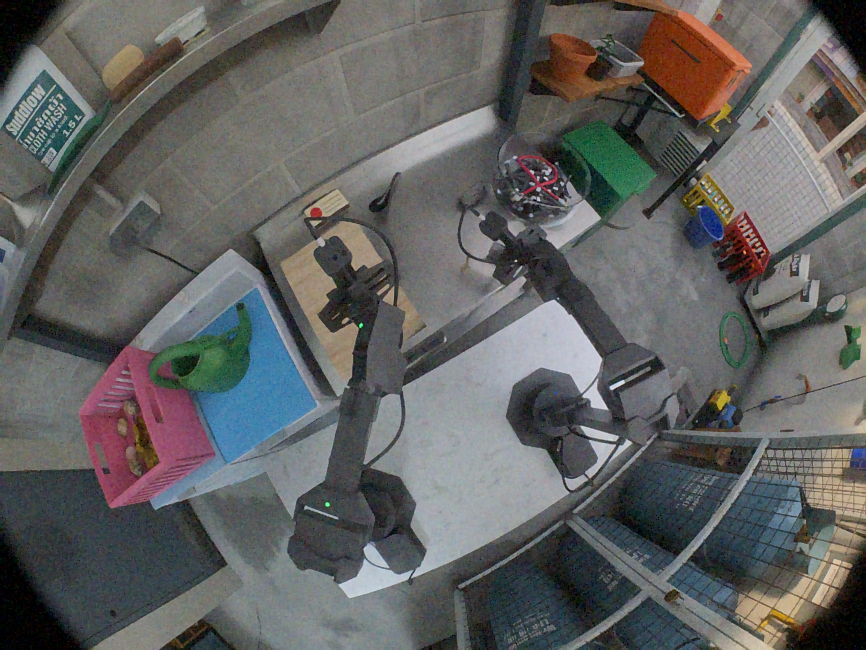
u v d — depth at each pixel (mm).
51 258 272
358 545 311
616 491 1323
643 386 337
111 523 599
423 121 801
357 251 784
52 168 145
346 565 294
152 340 606
